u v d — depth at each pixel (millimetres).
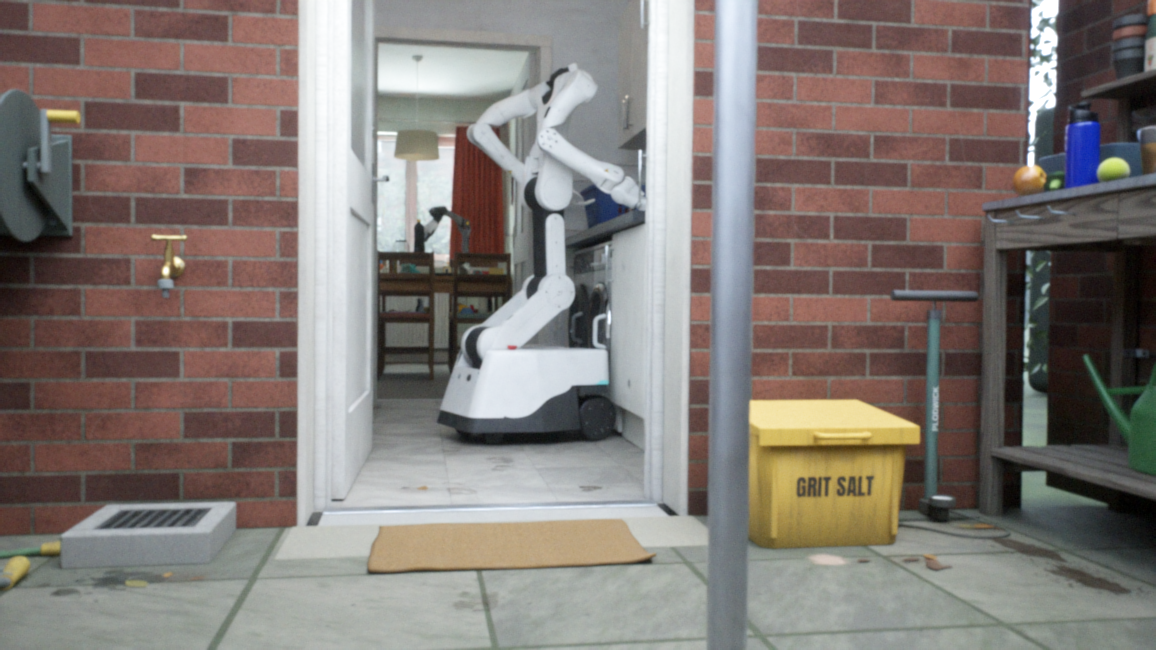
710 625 949
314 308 2677
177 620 1694
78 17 2280
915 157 2641
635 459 3480
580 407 3882
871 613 1772
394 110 8709
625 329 3768
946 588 1938
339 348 2694
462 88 8334
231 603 1790
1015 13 2679
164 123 2317
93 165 2293
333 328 2690
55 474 2297
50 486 2296
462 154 8719
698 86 2534
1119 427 2386
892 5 2618
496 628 1668
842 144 2605
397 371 7579
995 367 2593
